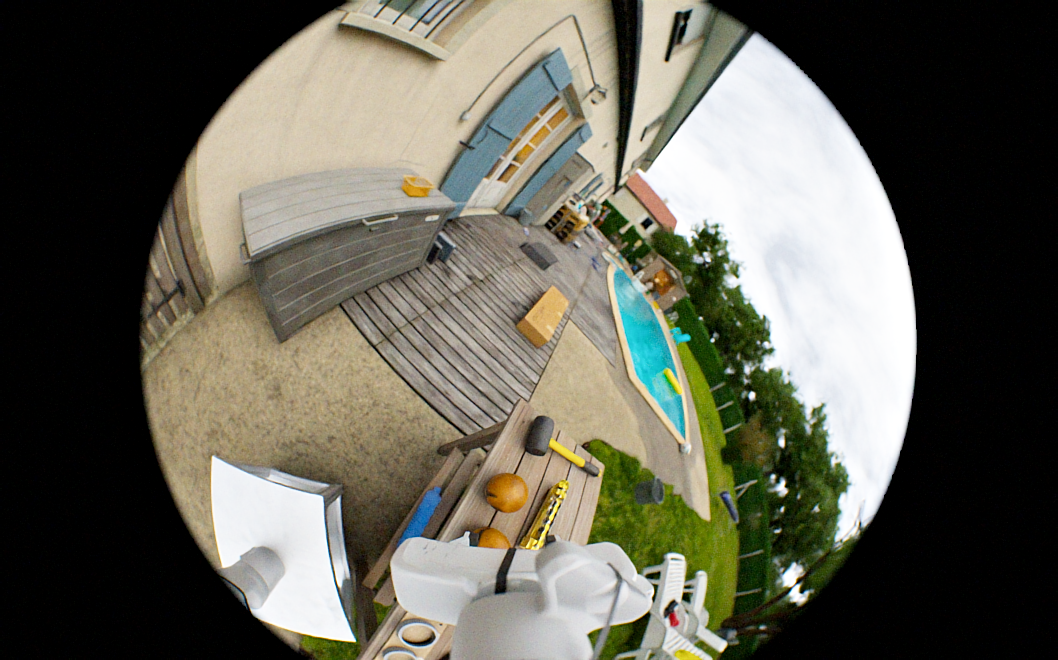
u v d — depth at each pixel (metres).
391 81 0.394
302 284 0.600
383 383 0.987
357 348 0.968
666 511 1.929
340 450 0.672
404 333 1.210
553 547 0.076
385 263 1.102
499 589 0.079
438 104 0.764
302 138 0.315
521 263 2.702
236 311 0.443
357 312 1.047
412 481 0.822
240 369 0.412
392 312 1.217
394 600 0.284
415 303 1.371
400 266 1.279
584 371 2.312
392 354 1.095
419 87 0.546
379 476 0.733
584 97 1.437
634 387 3.030
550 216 4.191
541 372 1.845
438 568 0.096
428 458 0.941
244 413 0.366
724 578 2.066
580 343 2.582
